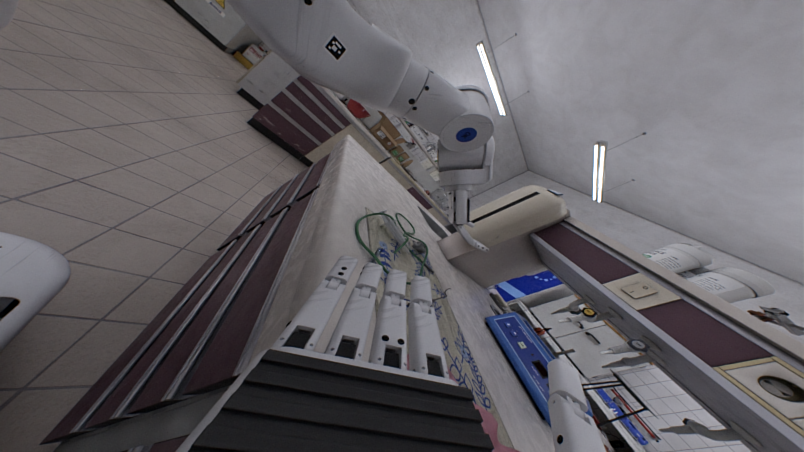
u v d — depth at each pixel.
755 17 1.471
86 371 0.521
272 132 2.125
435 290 0.429
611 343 2.410
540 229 0.710
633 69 2.283
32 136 0.741
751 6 1.454
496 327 0.546
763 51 1.542
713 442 2.051
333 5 0.171
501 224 0.629
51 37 1.049
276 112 1.946
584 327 2.627
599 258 0.563
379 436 0.051
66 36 1.120
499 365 0.428
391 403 0.059
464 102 0.270
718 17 1.597
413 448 0.051
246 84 2.269
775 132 1.772
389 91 0.234
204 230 0.993
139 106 1.182
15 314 0.319
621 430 1.939
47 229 0.625
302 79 1.793
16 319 0.317
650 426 2.286
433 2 3.290
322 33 0.180
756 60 1.594
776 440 0.327
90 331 0.565
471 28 3.599
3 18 0.120
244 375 0.060
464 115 0.269
